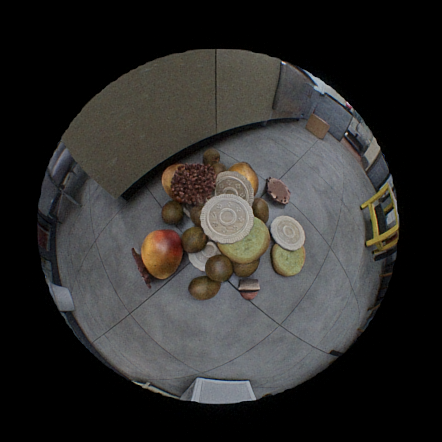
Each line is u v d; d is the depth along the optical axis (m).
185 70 0.091
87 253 0.349
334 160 0.624
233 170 0.334
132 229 0.396
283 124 0.755
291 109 0.507
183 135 0.353
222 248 0.302
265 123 0.652
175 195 0.335
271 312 0.302
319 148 0.655
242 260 0.272
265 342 0.256
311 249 0.371
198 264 0.356
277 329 0.274
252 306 0.313
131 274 0.339
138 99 0.120
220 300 0.322
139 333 0.253
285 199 0.414
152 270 0.262
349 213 0.432
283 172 0.493
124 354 0.166
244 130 0.622
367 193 0.552
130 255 0.362
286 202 0.411
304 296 0.311
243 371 0.193
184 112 0.264
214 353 0.244
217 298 0.324
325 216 0.419
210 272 0.264
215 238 0.300
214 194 0.371
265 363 0.205
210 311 0.309
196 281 0.283
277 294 0.323
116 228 0.396
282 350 0.227
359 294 0.245
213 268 0.262
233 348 0.254
